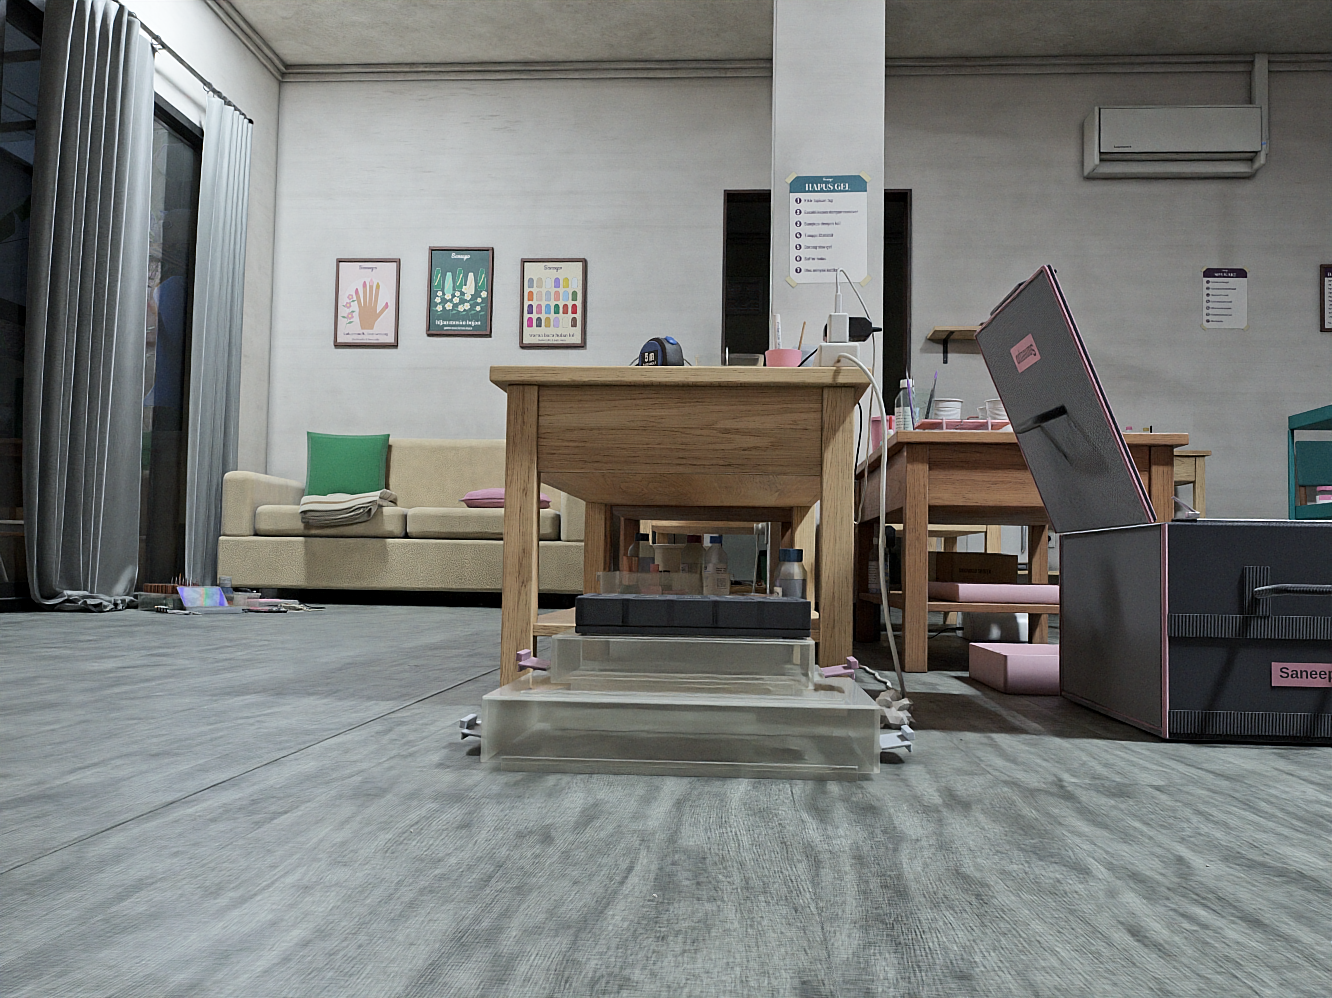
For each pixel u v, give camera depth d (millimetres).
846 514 1563
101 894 672
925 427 2351
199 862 746
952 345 5972
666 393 1594
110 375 4480
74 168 4145
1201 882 740
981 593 2280
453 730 1356
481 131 6196
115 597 4326
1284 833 886
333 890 688
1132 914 668
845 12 3327
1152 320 5913
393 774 1068
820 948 598
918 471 2254
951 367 5966
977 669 2072
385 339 6161
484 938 605
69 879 702
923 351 5980
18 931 603
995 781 1086
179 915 635
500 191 6171
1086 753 1266
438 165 6201
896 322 9143
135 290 4723
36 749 1172
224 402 5449
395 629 3381
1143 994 541
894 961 580
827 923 641
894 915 658
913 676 2158
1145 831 885
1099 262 5946
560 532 5218
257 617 3946
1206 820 929
